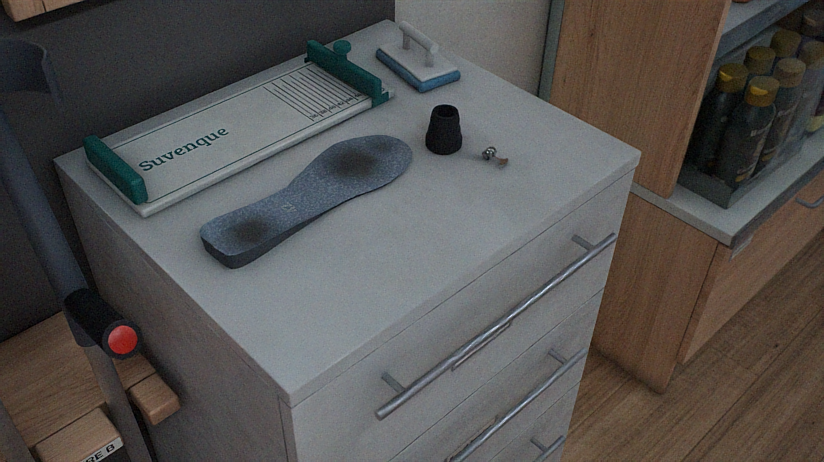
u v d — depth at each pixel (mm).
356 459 797
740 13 1295
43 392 898
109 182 832
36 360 931
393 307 720
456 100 978
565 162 887
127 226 796
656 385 1656
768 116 1300
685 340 1539
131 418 903
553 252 879
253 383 706
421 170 872
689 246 1421
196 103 964
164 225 798
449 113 892
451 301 768
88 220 882
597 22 1346
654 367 1635
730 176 1360
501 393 985
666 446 1568
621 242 1541
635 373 1687
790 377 1700
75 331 798
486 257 771
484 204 831
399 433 837
